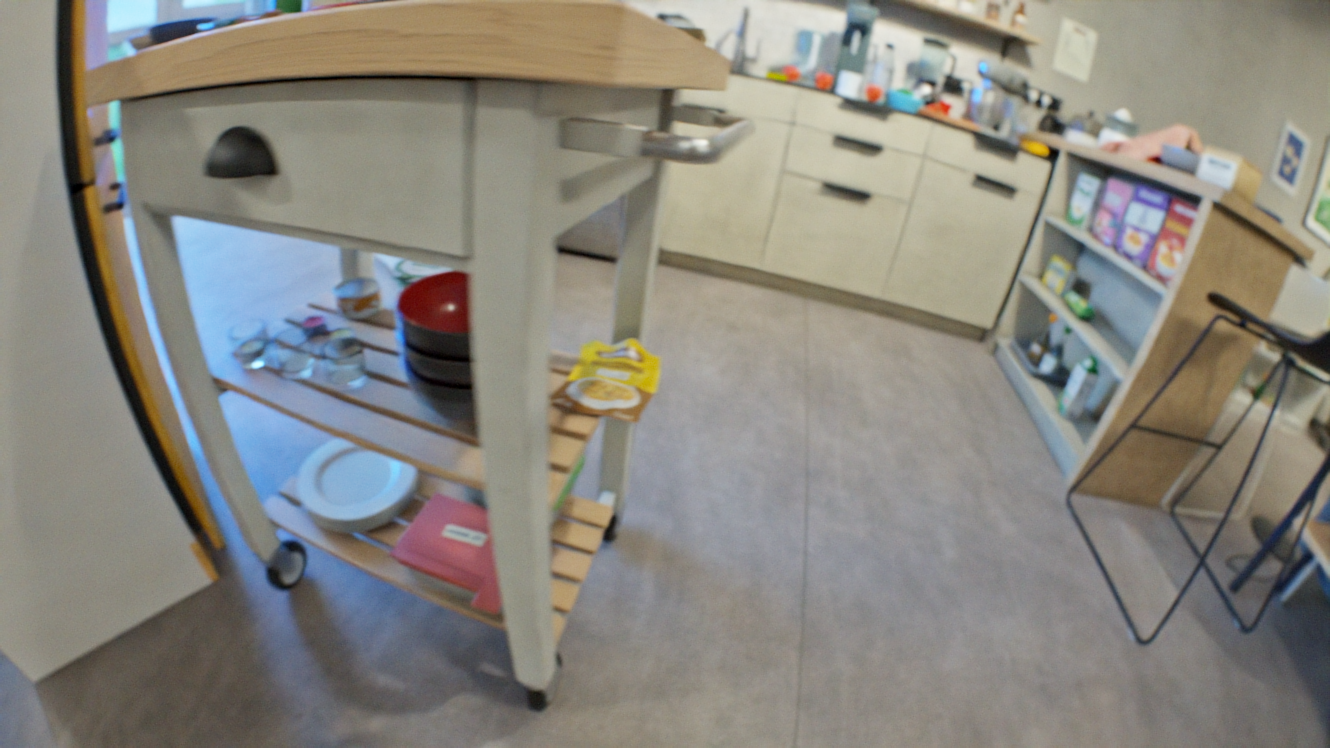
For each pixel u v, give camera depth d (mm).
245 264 1797
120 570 511
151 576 568
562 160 361
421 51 243
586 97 369
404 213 318
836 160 1980
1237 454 1773
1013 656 866
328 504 689
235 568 734
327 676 636
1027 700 774
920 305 2196
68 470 415
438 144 291
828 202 2068
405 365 515
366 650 699
